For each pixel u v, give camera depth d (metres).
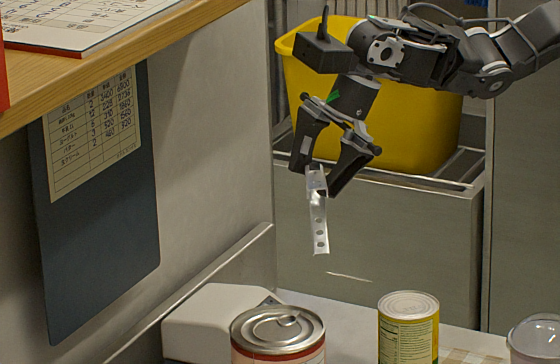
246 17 1.933
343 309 2.005
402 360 1.785
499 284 3.262
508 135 3.113
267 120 2.035
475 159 3.673
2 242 1.539
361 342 1.920
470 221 3.179
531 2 2.973
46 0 1.353
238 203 1.999
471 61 1.915
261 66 1.993
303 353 1.461
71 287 1.604
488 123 3.125
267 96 2.023
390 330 1.777
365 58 1.824
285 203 3.400
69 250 1.589
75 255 1.601
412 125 3.211
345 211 3.327
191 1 1.355
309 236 3.402
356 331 1.947
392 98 3.203
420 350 1.781
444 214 3.204
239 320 1.519
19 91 1.146
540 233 3.164
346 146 1.837
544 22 1.983
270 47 3.920
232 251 1.956
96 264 1.642
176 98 1.808
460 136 3.670
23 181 1.555
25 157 1.551
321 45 1.783
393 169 3.288
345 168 1.856
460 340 1.915
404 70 1.887
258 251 2.002
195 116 1.857
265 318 1.521
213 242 1.954
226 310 1.746
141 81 1.661
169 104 1.796
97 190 1.618
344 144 1.841
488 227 3.221
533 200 3.142
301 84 3.303
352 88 1.837
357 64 1.833
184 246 1.887
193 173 1.876
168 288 1.867
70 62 1.207
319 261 3.415
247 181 2.012
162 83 1.773
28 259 1.586
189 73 1.826
